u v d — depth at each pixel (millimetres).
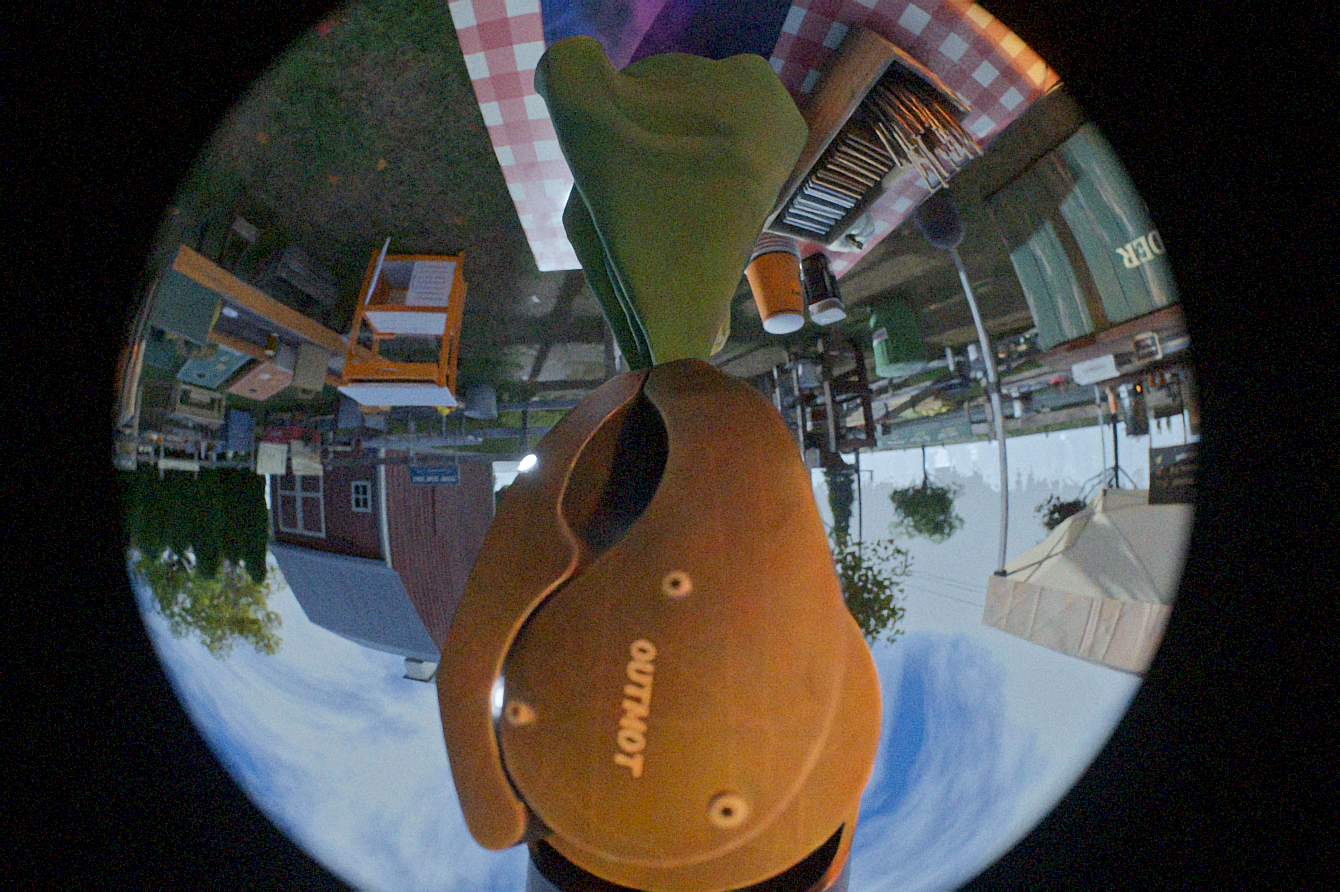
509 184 299
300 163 468
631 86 121
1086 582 688
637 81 124
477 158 855
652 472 102
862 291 1974
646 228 114
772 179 127
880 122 155
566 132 102
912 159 166
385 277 1367
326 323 1499
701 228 119
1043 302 682
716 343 317
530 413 6043
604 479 79
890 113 125
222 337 680
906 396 3657
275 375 1966
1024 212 613
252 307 624
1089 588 641
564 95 95
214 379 1306
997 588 815
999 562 846
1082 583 703
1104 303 370
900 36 78
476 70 139
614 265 113
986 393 3143
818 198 276
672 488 53
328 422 3701
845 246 376
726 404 68
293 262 883
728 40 135
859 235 346
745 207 122
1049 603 542
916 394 3456
